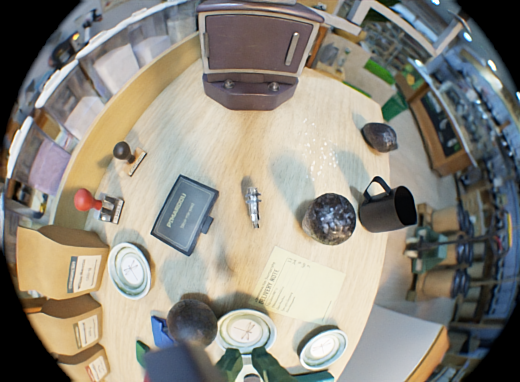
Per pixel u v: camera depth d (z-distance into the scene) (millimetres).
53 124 427
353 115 370
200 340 127
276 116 318
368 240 274
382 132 283
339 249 260
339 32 986
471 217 1386
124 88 184
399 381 236
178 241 207
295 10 128
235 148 280
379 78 1231
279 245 246
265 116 313
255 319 198
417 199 1508
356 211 287
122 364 103
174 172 249
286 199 269
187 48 279
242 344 180
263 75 264
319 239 179
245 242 239
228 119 297
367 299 239
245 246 237
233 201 254
